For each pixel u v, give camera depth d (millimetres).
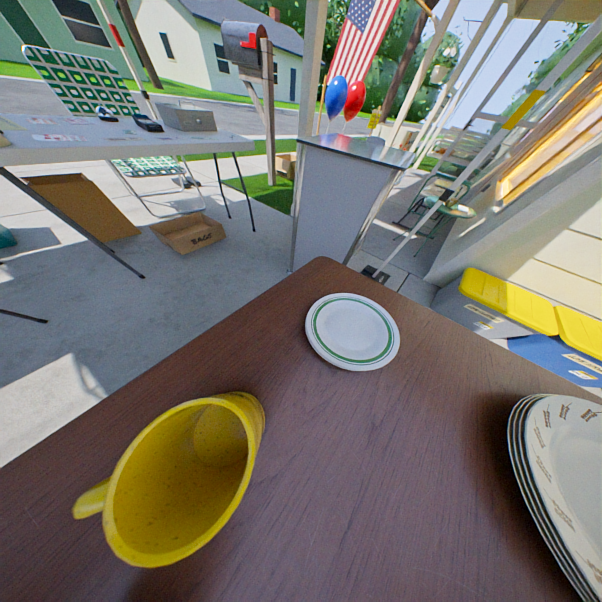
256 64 1496
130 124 851
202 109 939
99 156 628
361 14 1868
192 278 1167
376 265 1563
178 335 911
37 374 724
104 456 152
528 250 1002
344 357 221
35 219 1315
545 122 1955
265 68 1505
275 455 167
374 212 656
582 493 168
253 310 269
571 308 1082
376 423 196
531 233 946
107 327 885
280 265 1378
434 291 1444
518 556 149
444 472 177
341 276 350
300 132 1280
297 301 292
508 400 235
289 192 2333
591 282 951
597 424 204
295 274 334
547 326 931
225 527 137
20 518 127
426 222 2366
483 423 212
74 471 144
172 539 84
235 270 1272
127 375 767
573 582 131
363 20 1887
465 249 1180
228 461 156
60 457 148
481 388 240
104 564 120
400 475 171
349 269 368
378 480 167
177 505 105
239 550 131
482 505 166
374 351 235
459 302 1113
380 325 265
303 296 301
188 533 86
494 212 1233
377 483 165
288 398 200
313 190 689
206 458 156
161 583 119
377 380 227
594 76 1654
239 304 1088
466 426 207
